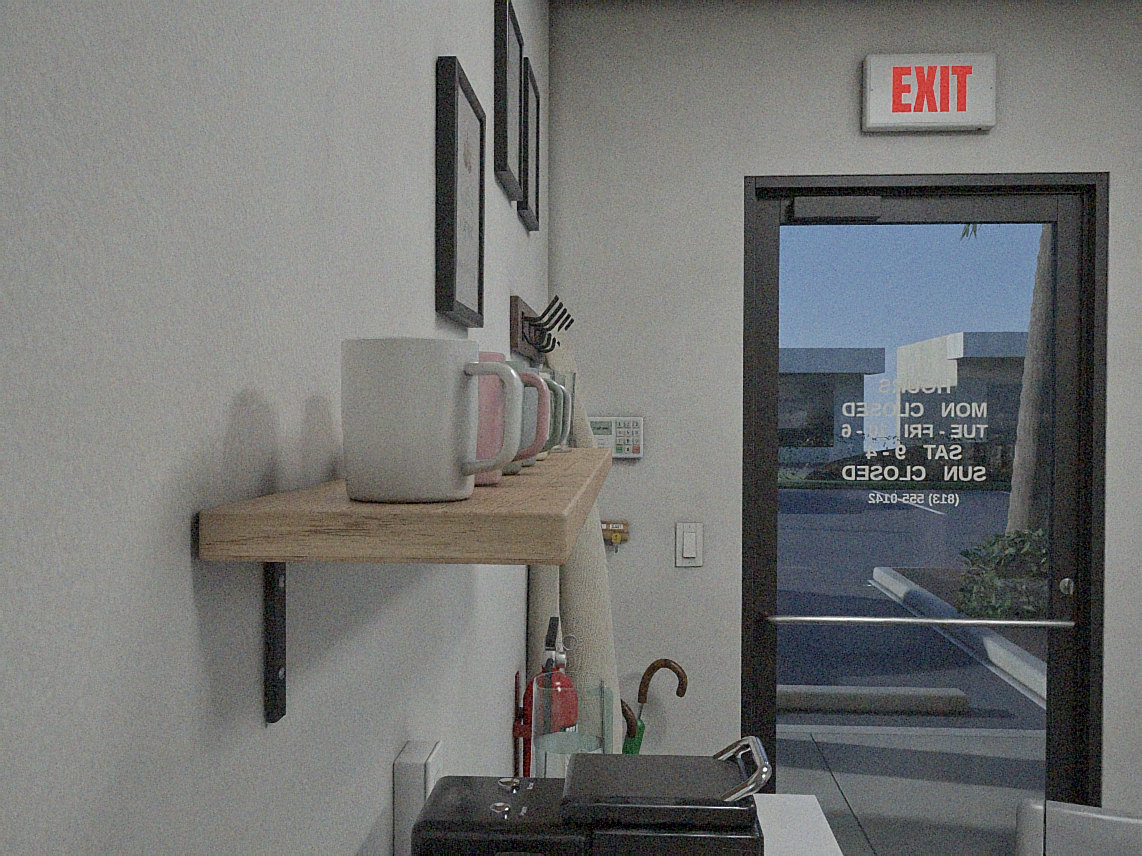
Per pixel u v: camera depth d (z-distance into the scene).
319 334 0.783
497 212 1.774
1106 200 2.712
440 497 0.600
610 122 2.778
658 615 2.793
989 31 2.714
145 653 0.508
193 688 0.563
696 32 2.760
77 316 0.445
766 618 2.786
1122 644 2.720
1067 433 2.787
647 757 0.951
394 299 1.025
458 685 1.405
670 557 2.788
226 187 0.605
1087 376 2.761
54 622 0.428
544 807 0.893
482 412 0.729
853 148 2.740
